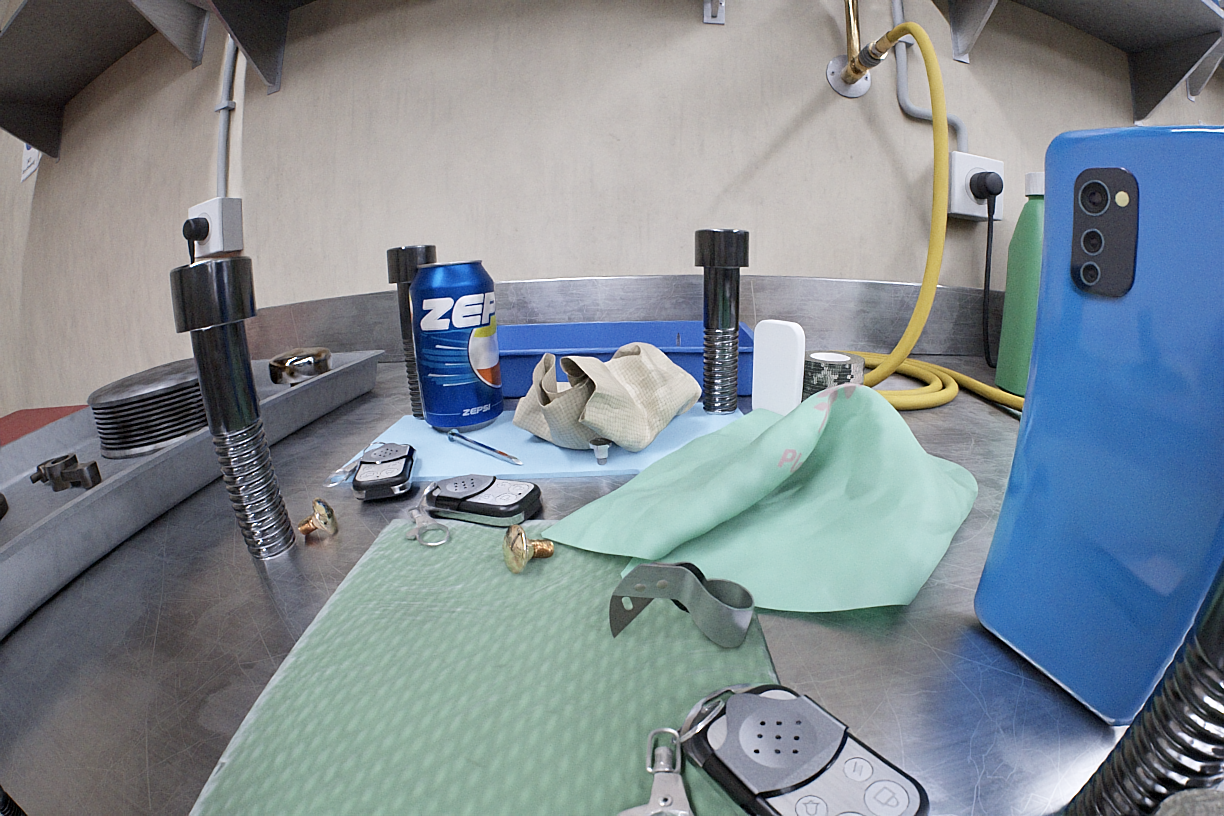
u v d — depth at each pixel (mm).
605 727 115
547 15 489
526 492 227
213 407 144
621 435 278
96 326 525
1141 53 483
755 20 509
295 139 500
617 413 276
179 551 159
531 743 108
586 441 289
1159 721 53
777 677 135
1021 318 414
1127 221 86
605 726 116
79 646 80
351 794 80
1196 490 77
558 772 100
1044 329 118
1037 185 377
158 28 302
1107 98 540
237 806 63
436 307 294
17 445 168
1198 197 67
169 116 438
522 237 581
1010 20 504
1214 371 71
